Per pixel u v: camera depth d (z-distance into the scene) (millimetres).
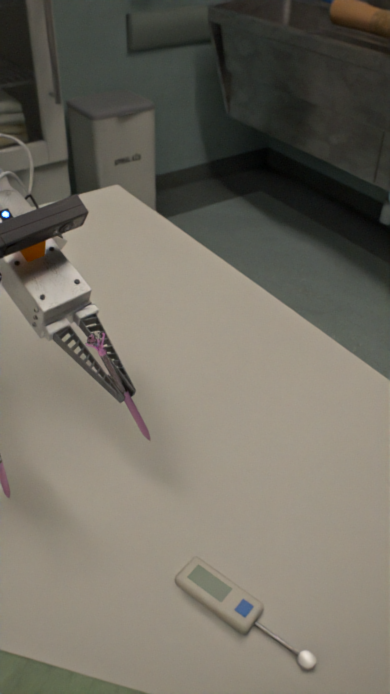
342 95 2226
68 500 743
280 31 2296
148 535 706
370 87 2102
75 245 1226
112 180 2633
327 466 792
